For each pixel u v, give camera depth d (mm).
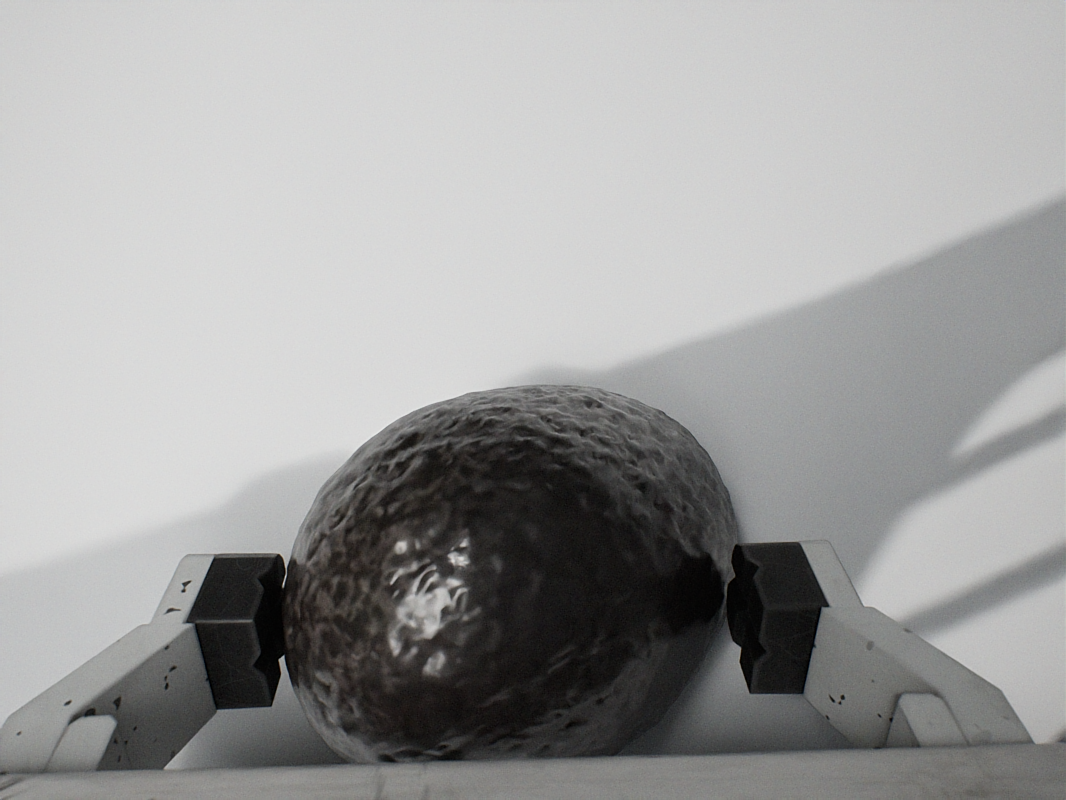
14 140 246
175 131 239
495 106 227
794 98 216
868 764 92
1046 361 193
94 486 216
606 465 131
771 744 181
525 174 221
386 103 232
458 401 140
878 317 200
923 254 202
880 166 209
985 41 213
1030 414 190
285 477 210
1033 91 208
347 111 233
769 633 128
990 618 181
